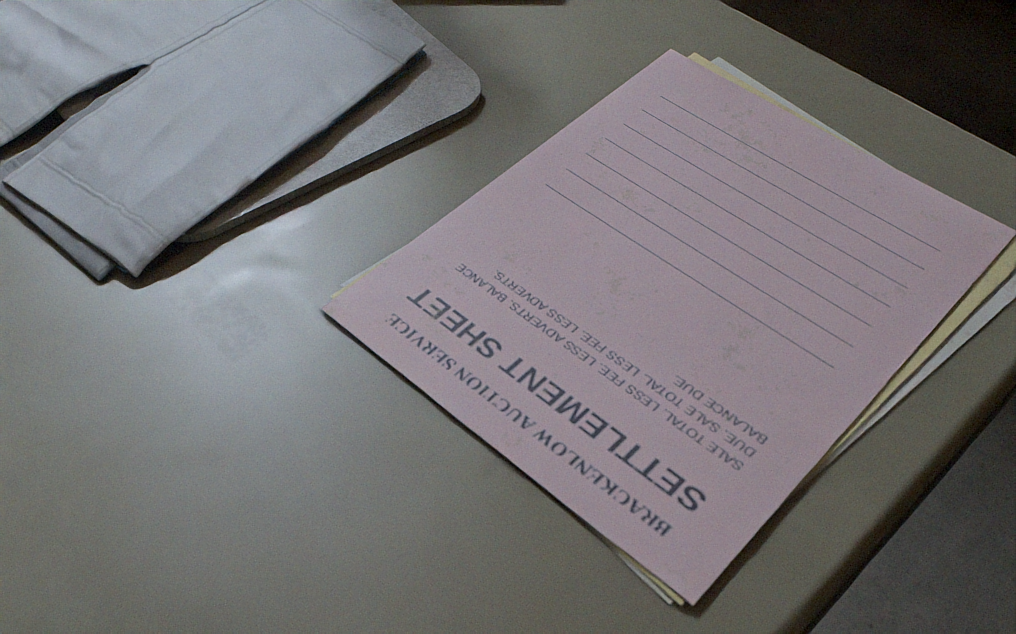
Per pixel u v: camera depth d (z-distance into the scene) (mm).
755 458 350
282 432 359
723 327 384
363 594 323
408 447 356
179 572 327
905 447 355
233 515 340
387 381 372
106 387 371
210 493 345
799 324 385
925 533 1237
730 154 441
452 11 507
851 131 454
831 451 352
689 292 395
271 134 434
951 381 372
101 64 462
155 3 490
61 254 410
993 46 1806
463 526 337
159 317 390
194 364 377
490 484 347
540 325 385
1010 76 1757
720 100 463
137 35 475
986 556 1219
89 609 320
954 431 360
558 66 481
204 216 409
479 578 326
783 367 373
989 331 386
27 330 387
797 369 372
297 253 410
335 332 386
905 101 466
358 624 317
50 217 416
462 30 498
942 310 388
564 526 337
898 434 359
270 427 361
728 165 437
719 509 338
